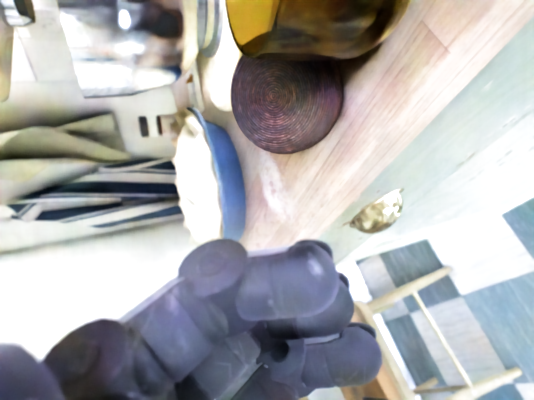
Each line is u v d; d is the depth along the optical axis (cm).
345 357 13.0
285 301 9.9
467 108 25.5
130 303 135.5
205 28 33.8
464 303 118.3
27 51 68.5
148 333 9.1
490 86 23.7
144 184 115.3
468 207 68.2
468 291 116.0
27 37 66.1
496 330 109.1
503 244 102.2
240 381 13.9
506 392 109.6
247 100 24.8
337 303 12.1
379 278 158.3
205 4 32.0
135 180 114.4
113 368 8.3
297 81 22.4
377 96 20.6
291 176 33.0
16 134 74.6
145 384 8.8
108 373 8.2
